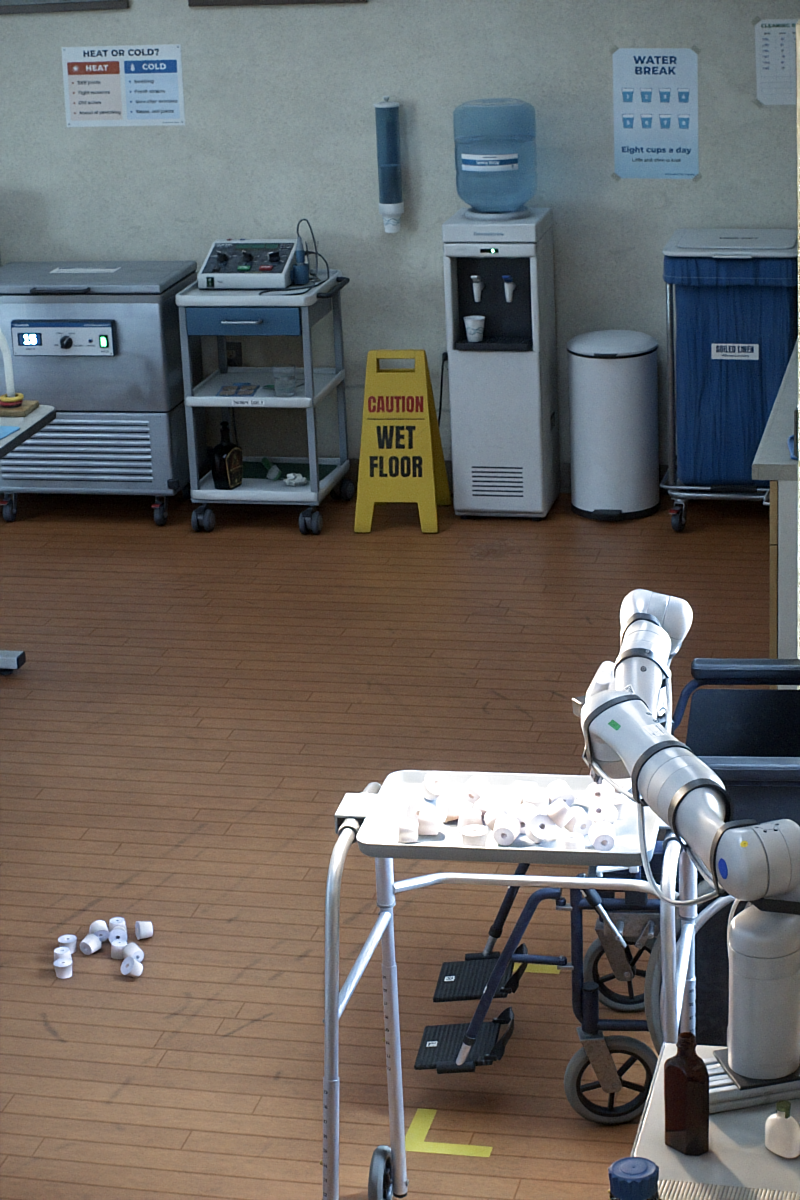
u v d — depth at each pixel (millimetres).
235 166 8790
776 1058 3229
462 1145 4777
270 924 5729
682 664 7201
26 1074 5109
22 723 6992
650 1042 5125
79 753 6764
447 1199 4598
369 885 5903
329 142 8687
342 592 7948
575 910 4676
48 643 7615
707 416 8260
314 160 8720
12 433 6974
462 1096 4955
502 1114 4881
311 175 8739
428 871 5962
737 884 3146
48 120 8890
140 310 8451
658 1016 4658
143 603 7933
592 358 8384
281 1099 4975
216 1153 4788
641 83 8380
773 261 8019
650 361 8425
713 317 8152
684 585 7863
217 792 6471
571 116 8470
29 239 9047
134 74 8764
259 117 8715
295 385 8614
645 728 3451
